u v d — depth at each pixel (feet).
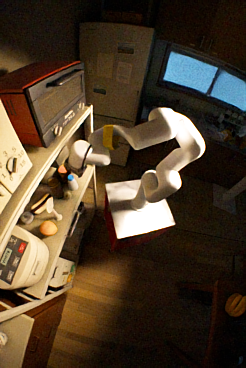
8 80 0.959
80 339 3.037
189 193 6.487
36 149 1.410
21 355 1.091
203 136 4.842
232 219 5.881
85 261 4.452
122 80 3.595
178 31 2.698
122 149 5.888
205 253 4.906
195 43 2.836
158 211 3.022
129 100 4.079
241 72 3.588
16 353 1.088
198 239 5.225
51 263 1.991
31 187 1.181
